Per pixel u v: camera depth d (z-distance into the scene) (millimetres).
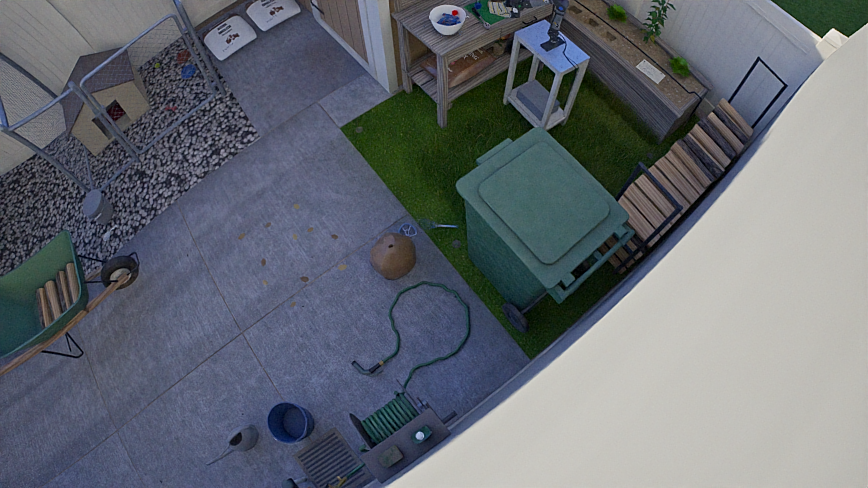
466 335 3019
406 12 2971
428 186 3444
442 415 2846
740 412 154
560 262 2184
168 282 3154
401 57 3403
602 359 609
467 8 2988
